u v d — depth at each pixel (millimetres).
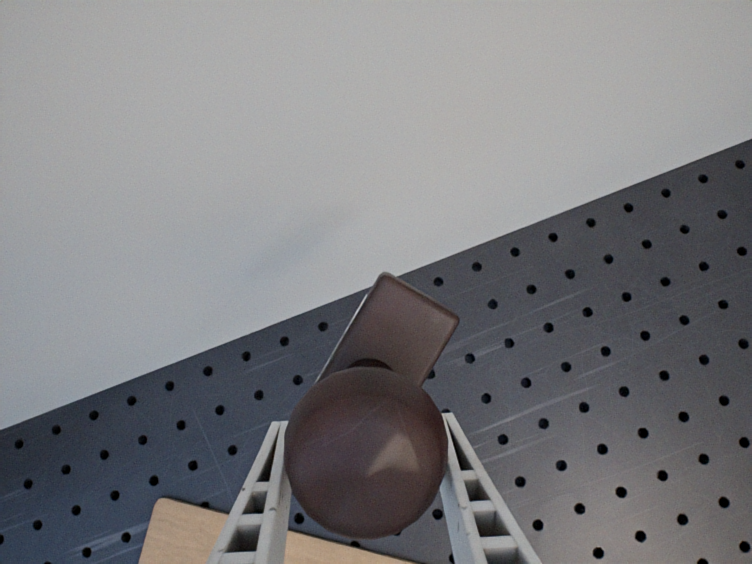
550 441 331
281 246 228
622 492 330
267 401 347
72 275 181
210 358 355
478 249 357
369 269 315
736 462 322
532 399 337
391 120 162
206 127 132
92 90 107
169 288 226
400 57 134
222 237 197
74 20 91
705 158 359
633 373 336
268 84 125
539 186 283
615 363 337
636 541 317
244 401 348
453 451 113
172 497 340
